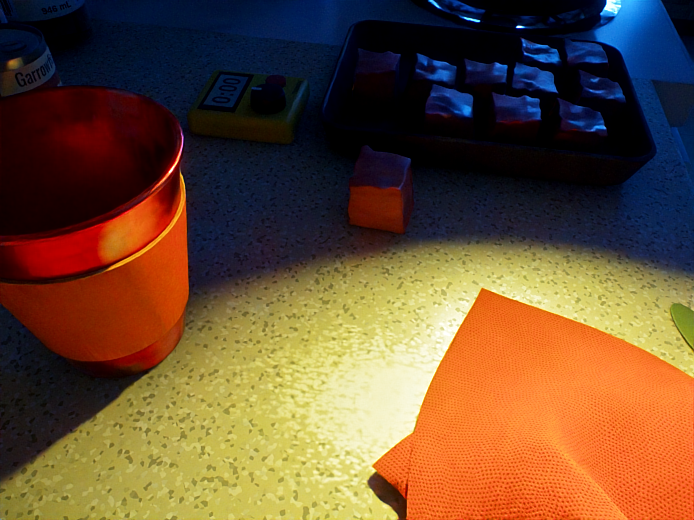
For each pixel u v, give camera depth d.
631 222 0.374
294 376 0.284
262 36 0.552
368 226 0.359
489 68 0.436
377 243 0.352
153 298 0.243
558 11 0.577
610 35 0.581
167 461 0.252
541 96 0.420
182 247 0.250
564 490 0.217
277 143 0.420
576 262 0.347
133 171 0.274
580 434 0.250
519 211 0.378
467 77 0.428
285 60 0.511
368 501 0.243
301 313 0.312
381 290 0.326
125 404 0.271
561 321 0.313
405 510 0.241
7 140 0.248
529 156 0.379
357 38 0.500
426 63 0.442
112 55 0.506
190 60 0.505
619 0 0.641
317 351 0.295
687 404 0.263
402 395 0.278
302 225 0.361
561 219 0.374
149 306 0.244
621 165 0.373
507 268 0.341
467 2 0.587
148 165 0.267
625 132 0.419
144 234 0.216
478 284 0.331
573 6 0.576
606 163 0.374
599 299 0.327
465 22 0.588
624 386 0.272
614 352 0.297
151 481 0.246
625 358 0.293
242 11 0.591
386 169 0.347
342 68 0.450
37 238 0.186
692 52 2.582
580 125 0.386
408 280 0.332
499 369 0.288
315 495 0.244
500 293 0.327
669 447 0.247
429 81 0.424
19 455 0.252
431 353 0.297
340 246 0.349
